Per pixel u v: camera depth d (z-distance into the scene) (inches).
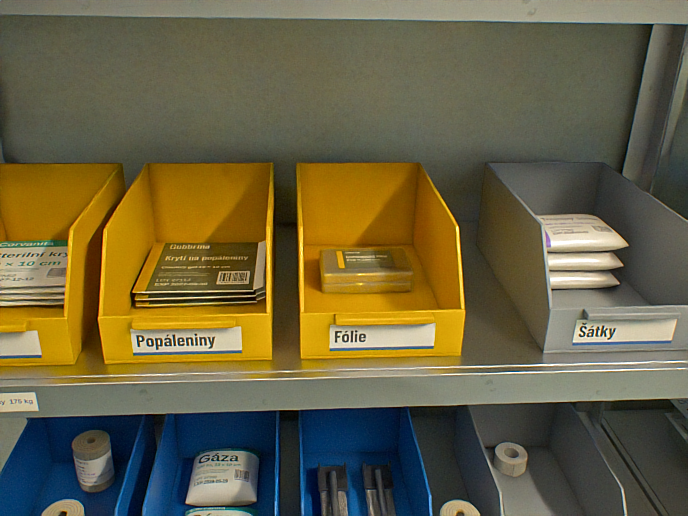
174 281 31.59
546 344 28.46
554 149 41.42
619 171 42.35
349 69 38.47
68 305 26.53
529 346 29.16
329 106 39.28
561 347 28.58
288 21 37.13
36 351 26.76
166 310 31.01
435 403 27.77
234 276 32.19
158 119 38.86
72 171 35.23
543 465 43.85
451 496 41.43
